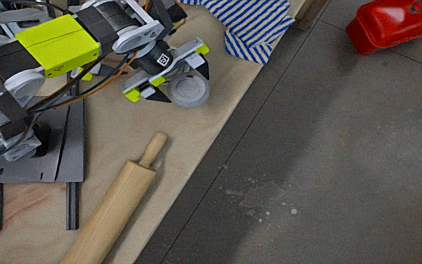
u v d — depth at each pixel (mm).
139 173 828
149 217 884
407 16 1521
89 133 904
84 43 554
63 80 916
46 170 861
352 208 1722
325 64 1783
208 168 1746
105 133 903
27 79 506
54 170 860
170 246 1717
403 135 1749
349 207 1723
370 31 1570
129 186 825
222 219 1725
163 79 722
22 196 892
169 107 907
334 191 1730
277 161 1745
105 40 566
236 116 1766
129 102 909
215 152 1752
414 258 1699
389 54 1783
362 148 1746
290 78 1779
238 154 1750
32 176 860
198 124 903
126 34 573
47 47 536
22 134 703
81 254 814
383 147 1745
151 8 650
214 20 925
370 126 1754
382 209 1720
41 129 819
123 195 824
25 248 882
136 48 668
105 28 568
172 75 903
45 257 879
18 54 524
